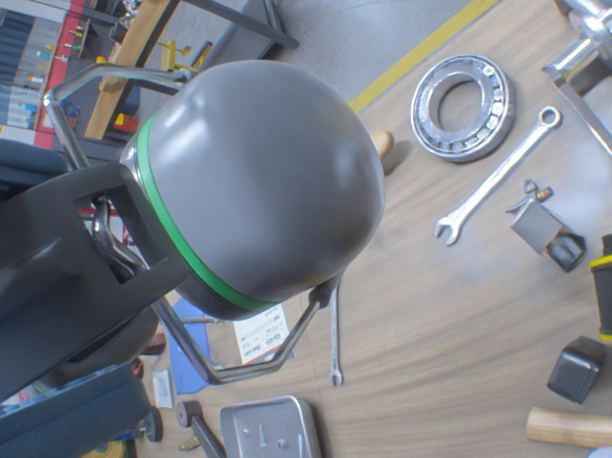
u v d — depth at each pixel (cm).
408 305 42.6
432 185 42.1
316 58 205.6
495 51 37.3
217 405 71.5
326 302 12.8
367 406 44.8
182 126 10.2
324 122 12.2
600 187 28.6
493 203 36.4
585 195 29.6
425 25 152.1
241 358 66.5
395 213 45.5
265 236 10.1
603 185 28.4
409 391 40.8
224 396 69.8
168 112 10.7
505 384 32.9
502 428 32.1
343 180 11.8
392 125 47.2
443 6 145.6
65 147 6.9
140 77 10.3
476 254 37.2
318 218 10.9
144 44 186.5
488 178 36.5
